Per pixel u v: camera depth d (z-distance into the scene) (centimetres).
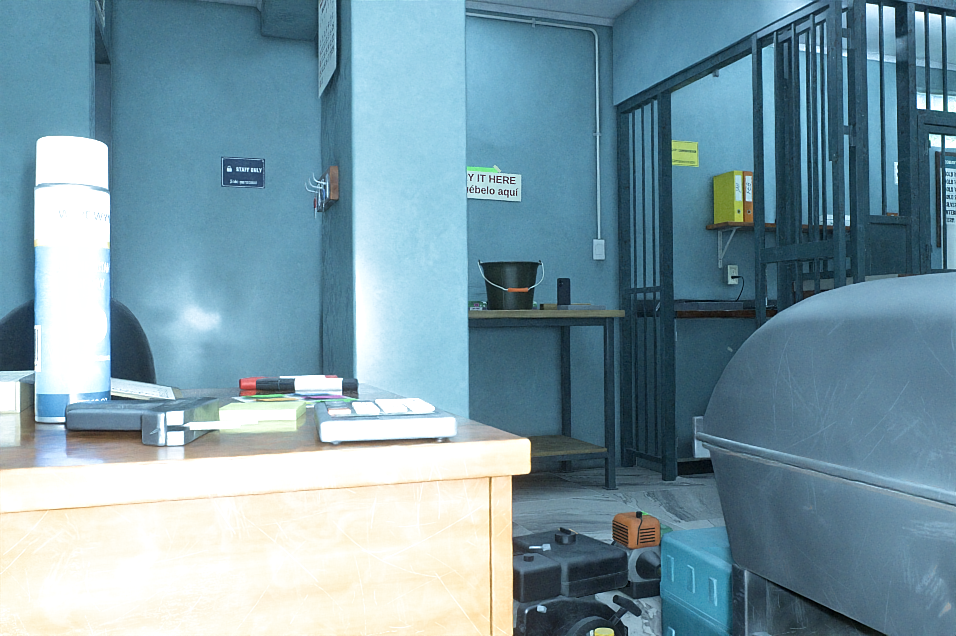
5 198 253.1
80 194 76.1
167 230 391.3
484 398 443.4
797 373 79.5
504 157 449.2
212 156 398.5
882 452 69.4
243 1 399.4
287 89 410.9
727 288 496.3
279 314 408.1
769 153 508.0
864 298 75.5
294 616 58.2
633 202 459.9
